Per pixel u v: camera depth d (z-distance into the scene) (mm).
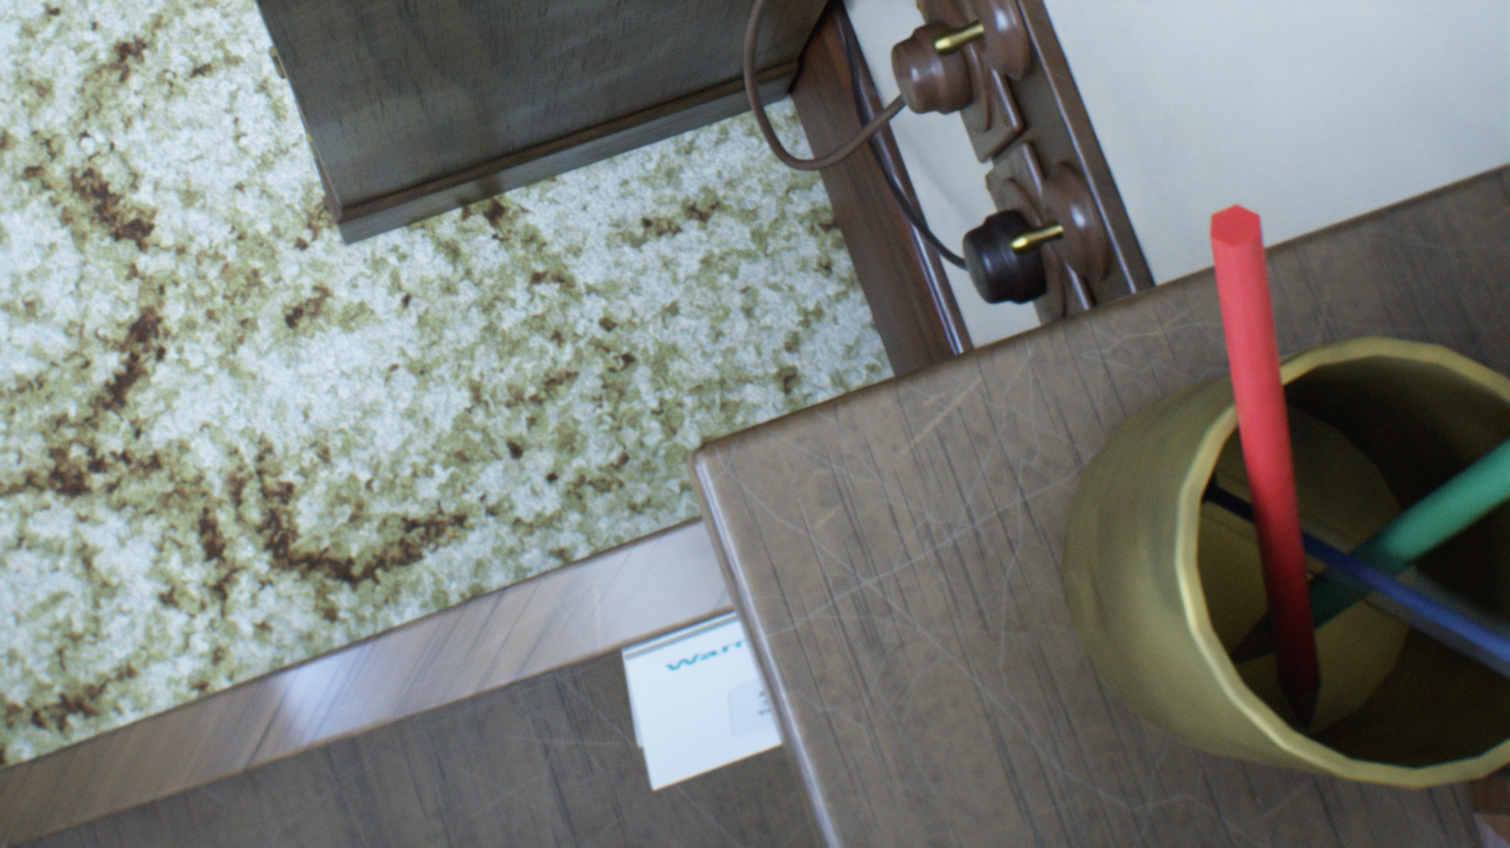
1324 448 465
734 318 1494
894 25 1284
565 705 706
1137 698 441
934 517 466
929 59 1081
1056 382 472
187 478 1463
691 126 1503
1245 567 459
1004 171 1089
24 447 1464
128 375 1476
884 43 1321
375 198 1411
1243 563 460
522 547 1459
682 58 1321
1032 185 1051
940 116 1249
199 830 695
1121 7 915
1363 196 749
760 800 702
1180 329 476
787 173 1516
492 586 1453
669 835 699
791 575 463
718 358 1488
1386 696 446
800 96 1496
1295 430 466
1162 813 454
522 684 707
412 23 1046
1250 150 831
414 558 1456
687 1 1188
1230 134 845
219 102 1517
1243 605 458
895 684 458
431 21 1054
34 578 1447
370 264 1496
